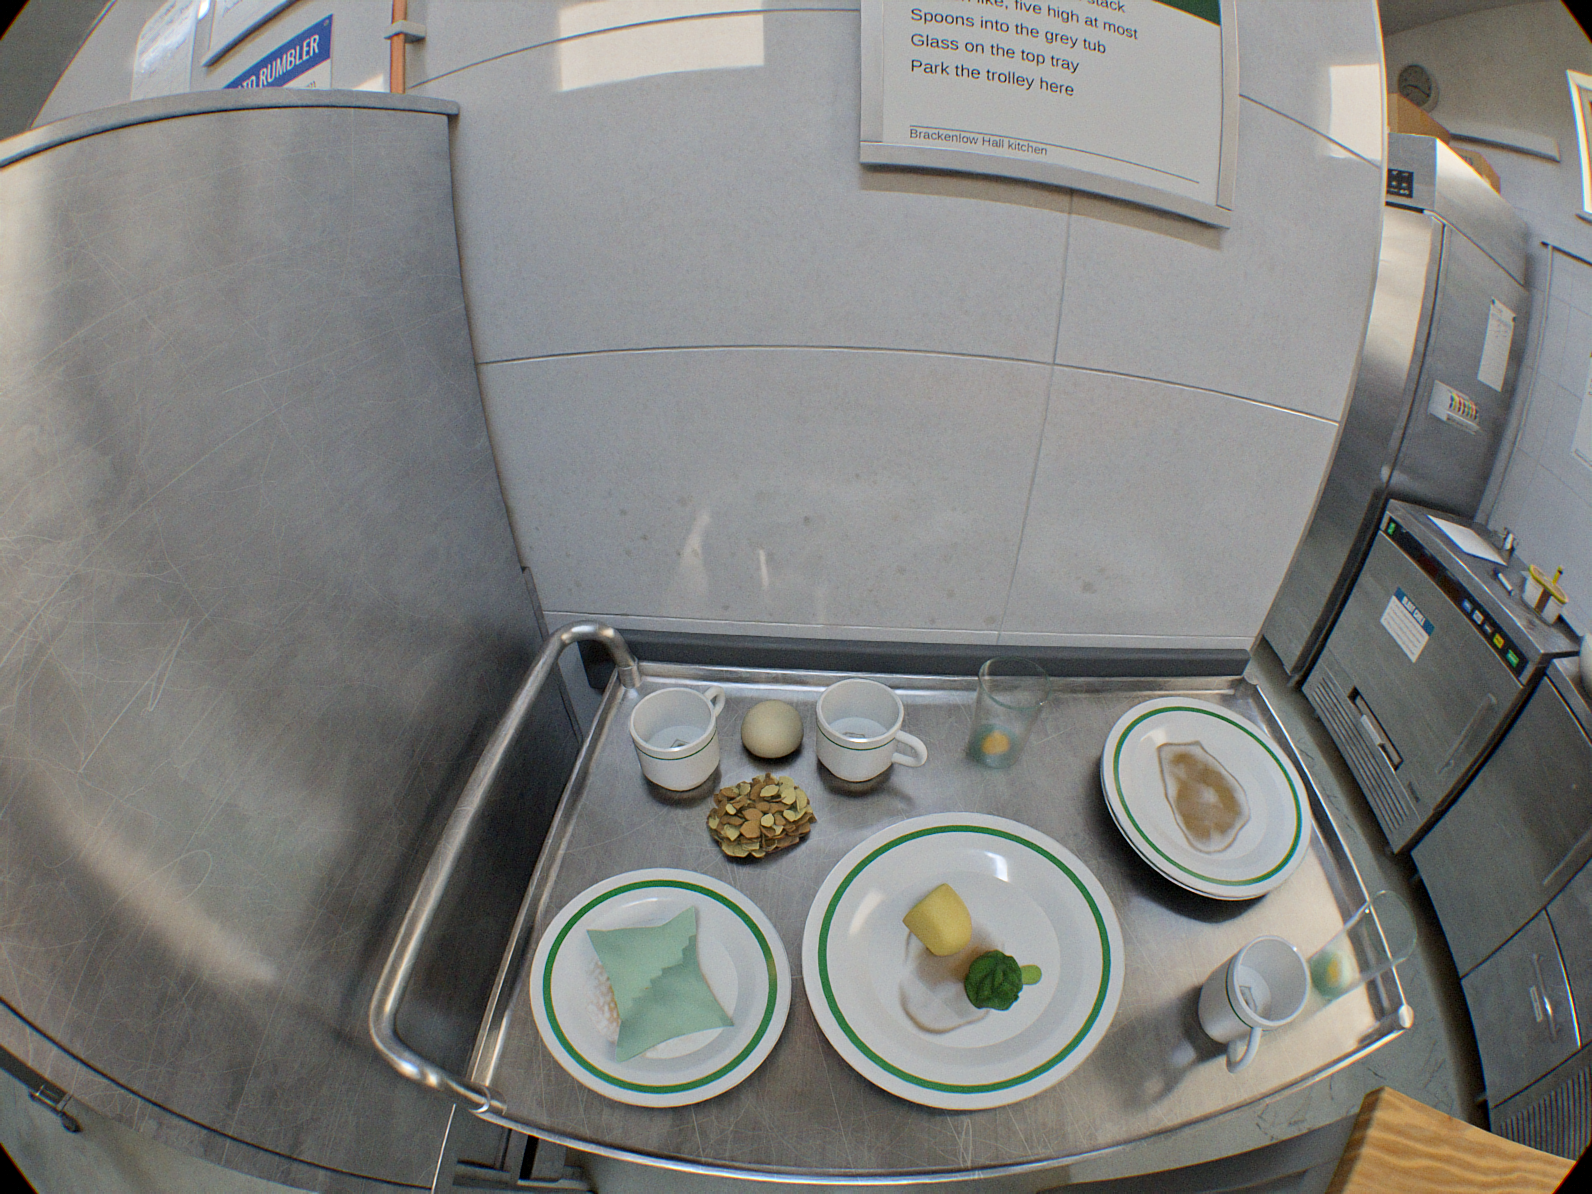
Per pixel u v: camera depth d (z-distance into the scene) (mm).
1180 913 408
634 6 318
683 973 383
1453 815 832
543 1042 337
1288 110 290
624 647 636
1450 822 838
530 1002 363
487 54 334
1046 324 462
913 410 521
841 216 427
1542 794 514
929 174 399
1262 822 457
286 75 297
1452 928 700
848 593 641
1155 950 384
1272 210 356
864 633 670
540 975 368
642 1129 290
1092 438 517
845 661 666
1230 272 402
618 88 365
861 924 424
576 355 509
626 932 404
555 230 439
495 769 457
